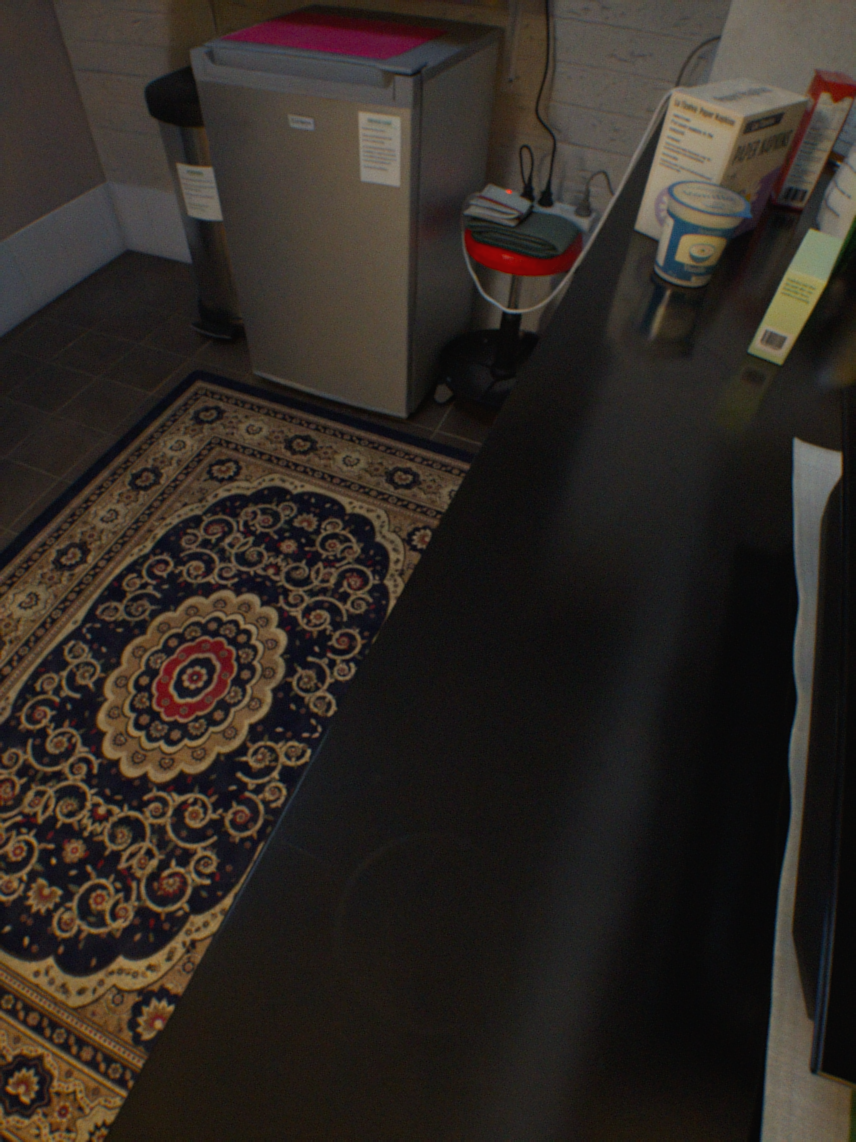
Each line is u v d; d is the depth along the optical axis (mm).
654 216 531
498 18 1329
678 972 210
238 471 1577
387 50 1134
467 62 1226
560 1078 190
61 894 982
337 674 1250
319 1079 188
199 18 1556
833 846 174
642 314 464
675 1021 201
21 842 1026
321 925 216
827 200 509
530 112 1459
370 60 1093
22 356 1858
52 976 910
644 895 225
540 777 251
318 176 1238
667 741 262
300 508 1511
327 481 1568
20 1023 868
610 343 438
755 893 226
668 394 406
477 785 248
